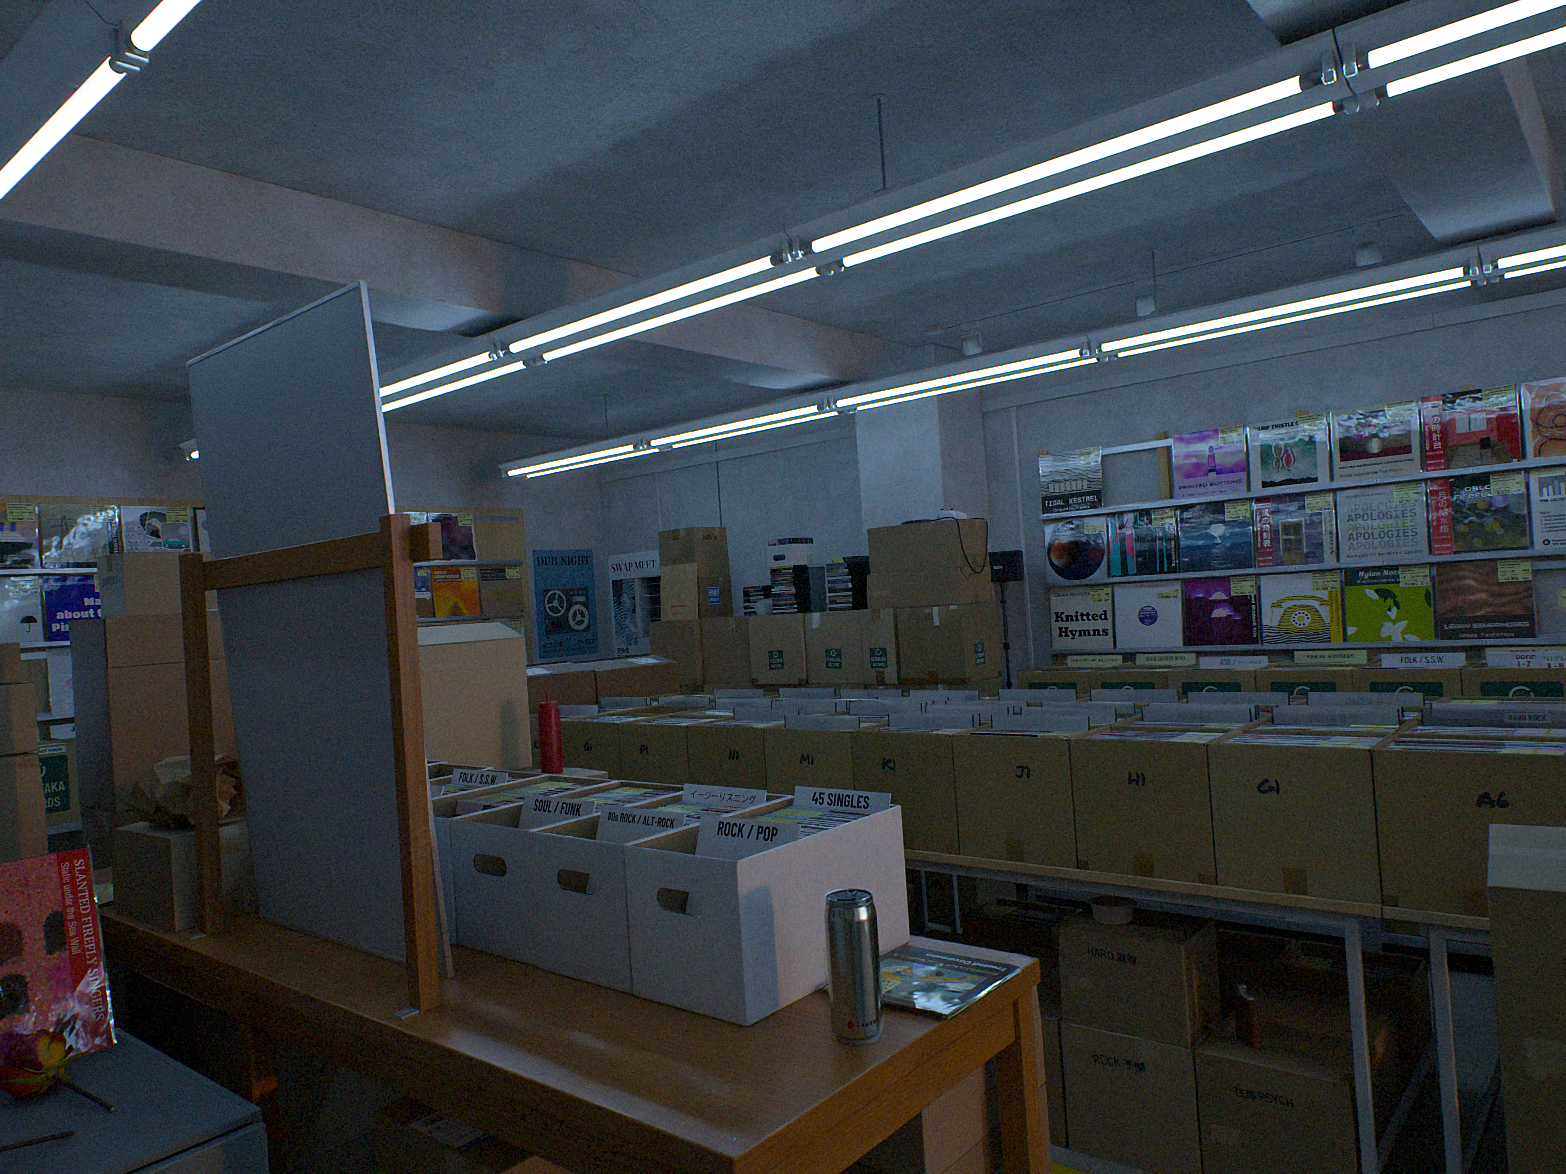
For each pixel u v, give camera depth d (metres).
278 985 1.569
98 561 3.740
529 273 3.520
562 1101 1.145
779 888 1.343
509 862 1.591
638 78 2.446
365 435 1.528
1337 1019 2.696
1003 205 2.425
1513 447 4.082
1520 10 1.717
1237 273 4.392
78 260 2.696
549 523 7.221
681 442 5.610
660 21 2.215
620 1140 1.086
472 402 5.957
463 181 2.954
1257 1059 2.506
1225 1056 2.533
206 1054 2.346
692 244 3.595
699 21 2.224
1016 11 2.268
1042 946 3.578
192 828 1.959
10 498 4.861
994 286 4.343
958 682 4.652
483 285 3.379
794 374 4.643
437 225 3.268
